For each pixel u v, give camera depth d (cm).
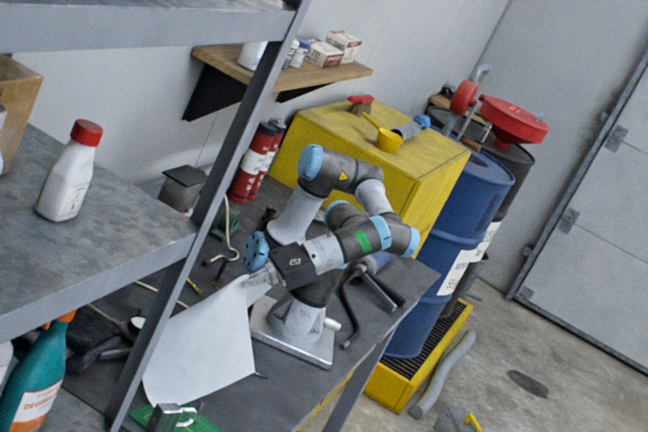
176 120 247.7
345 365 230.5
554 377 540.0
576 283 608.4
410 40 424.6
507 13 597.7
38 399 151.4
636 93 577.2
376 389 425.2
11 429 151.1
